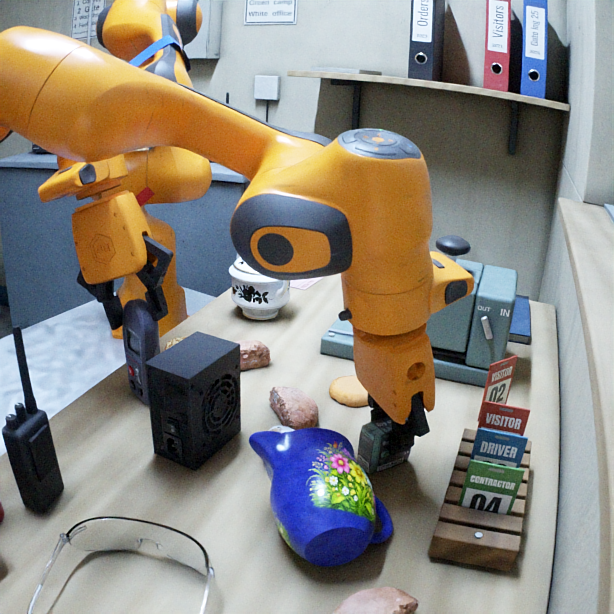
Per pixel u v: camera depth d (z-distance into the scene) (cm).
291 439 57.7
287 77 190.6
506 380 78.1
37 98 45.2
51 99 45.3
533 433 75.4
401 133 183.9
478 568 52.6
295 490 51.8
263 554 54.6
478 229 185.8
